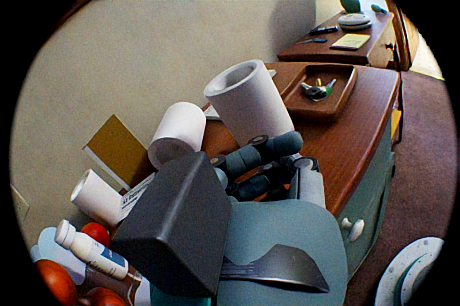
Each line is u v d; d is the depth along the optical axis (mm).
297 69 391
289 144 112
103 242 274
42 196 326
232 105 216
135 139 371
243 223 56
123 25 337
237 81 261
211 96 218
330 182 193
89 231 259
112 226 335
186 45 444
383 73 250
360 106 235
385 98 218
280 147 114
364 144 197
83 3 237
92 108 367
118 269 230
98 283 253
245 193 122
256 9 506
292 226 57
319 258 51
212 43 479
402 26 994
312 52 472
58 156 341
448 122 744
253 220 57
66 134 342
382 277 569
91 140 315
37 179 310
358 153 195
